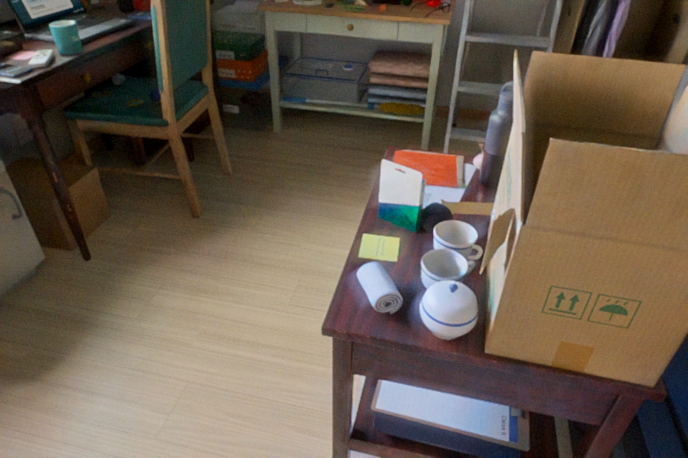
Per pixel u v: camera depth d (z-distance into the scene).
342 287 0.888
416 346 0.783
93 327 1.655
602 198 0.573
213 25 3.195
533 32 2.783
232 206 2.272
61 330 1.642
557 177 0.571
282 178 2.491
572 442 1.330
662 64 0.789
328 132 2.947
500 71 2.947
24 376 1.490
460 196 1.150
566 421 1.405
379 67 2.671
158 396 1.444
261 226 2.149
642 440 1.040
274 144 2.801
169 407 1.415
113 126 1.989
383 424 1.018
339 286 0.890
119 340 1.612
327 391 1.470
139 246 2.016
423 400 1.062
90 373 1.504
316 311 1.738
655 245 0.593
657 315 0.652
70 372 1.506
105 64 1.835
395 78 2.696
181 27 1.849
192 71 2.033
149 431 1.353
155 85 2.194
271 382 1.492
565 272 0.649
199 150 2.721
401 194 1.002
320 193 2.381
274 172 2.539
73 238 1.978
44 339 1.609
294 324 1.686
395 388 1.086
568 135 0.879
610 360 0.717
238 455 1.303
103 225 2.130
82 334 1.629
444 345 0.783
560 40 2.557
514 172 0.764
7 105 1.557
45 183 1.934
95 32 1.839
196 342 1.612
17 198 1.685
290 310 1.739
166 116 1.913
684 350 0.933
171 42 1.800
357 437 1.019
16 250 1.713
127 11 2.166
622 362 0.713
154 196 2.328
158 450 1.309
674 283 0.618
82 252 1.905
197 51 2.035
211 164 2.594
